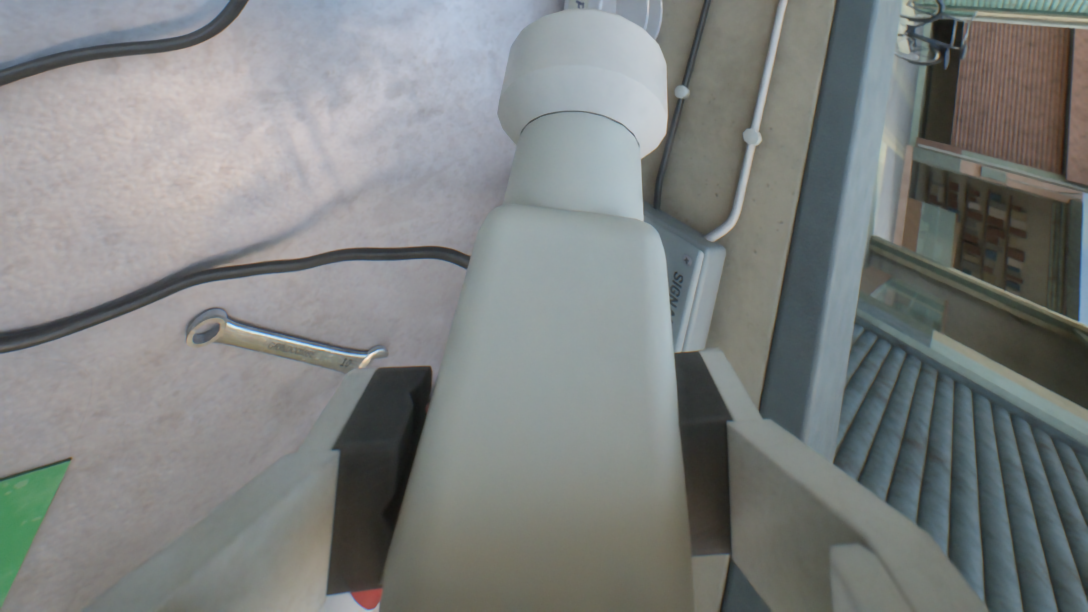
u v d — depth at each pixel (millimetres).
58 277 180
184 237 209
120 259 193
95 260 188
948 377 2305
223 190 218
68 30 177
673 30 420
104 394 193
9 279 171
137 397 201
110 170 189
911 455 1490
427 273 306
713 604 236
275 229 236
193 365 215
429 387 71
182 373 212
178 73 203
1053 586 1148
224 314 219
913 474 1394
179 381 211
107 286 191
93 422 191
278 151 235
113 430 196
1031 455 1776
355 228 268
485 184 338
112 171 189
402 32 280
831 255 261
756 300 280
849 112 285
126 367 197
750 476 56
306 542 50
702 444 59
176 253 207
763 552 53
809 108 304
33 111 172
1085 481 1725
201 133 210
